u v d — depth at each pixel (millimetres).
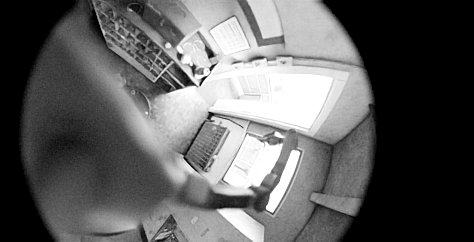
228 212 739
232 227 542
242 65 620
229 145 1509
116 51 670
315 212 303
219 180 1330
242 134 1416
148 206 101
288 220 486
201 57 642
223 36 475
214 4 264
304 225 326
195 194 211
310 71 277
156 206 110
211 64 724
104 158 57
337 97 197
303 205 459
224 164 1406
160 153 97
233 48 535
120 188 72
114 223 68
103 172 53
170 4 224
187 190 212
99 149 53
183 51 539
